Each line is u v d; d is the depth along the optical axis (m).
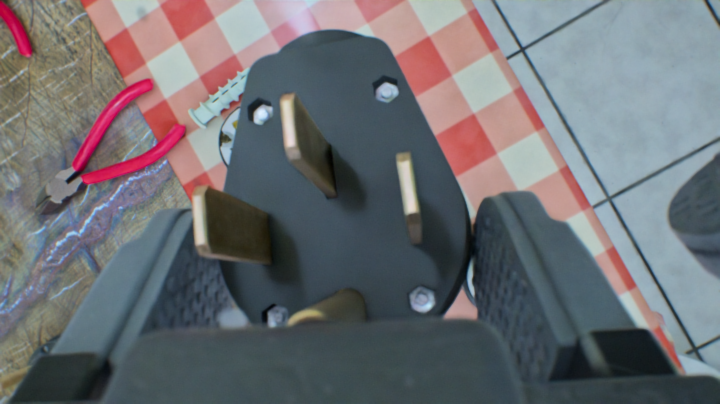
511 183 0.362
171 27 0.389
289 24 0.377
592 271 0.080
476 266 0.120
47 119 0.403
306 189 0.110
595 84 1.060
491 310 0.105
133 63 0.394
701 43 1.031
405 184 0.074
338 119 0.112
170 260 0.089
